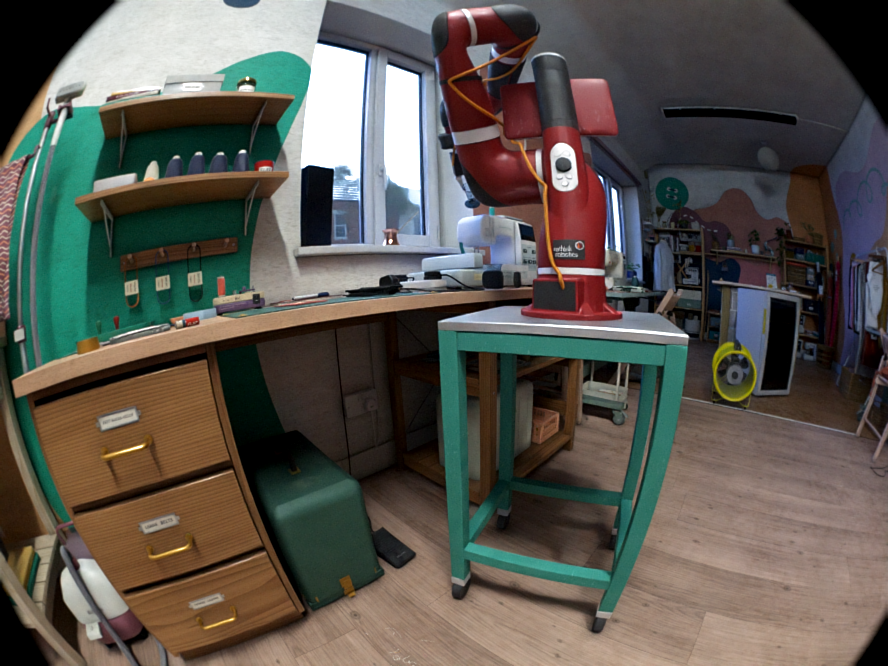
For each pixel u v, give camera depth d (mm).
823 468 841
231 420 964
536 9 1237
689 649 436
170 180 525
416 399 1555
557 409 1580
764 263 3322
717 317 4126
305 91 872
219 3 397
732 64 1086
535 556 901
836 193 1528
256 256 943
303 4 658
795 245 2782
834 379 1976
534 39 448
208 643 411
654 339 430
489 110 562
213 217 799
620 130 2986
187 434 421
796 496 779
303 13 686
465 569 730
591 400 1833
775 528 687
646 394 739
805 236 2580
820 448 1000
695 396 2069
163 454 388
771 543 635
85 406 273
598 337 470
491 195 686
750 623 408
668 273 4043
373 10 888
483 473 1089
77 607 214
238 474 510
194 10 339
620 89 2214
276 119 804
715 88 1585
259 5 530
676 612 566
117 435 322
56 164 254
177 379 402
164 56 391
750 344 1978
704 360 3093
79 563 305
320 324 1094
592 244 554
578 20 1328
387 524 1085
